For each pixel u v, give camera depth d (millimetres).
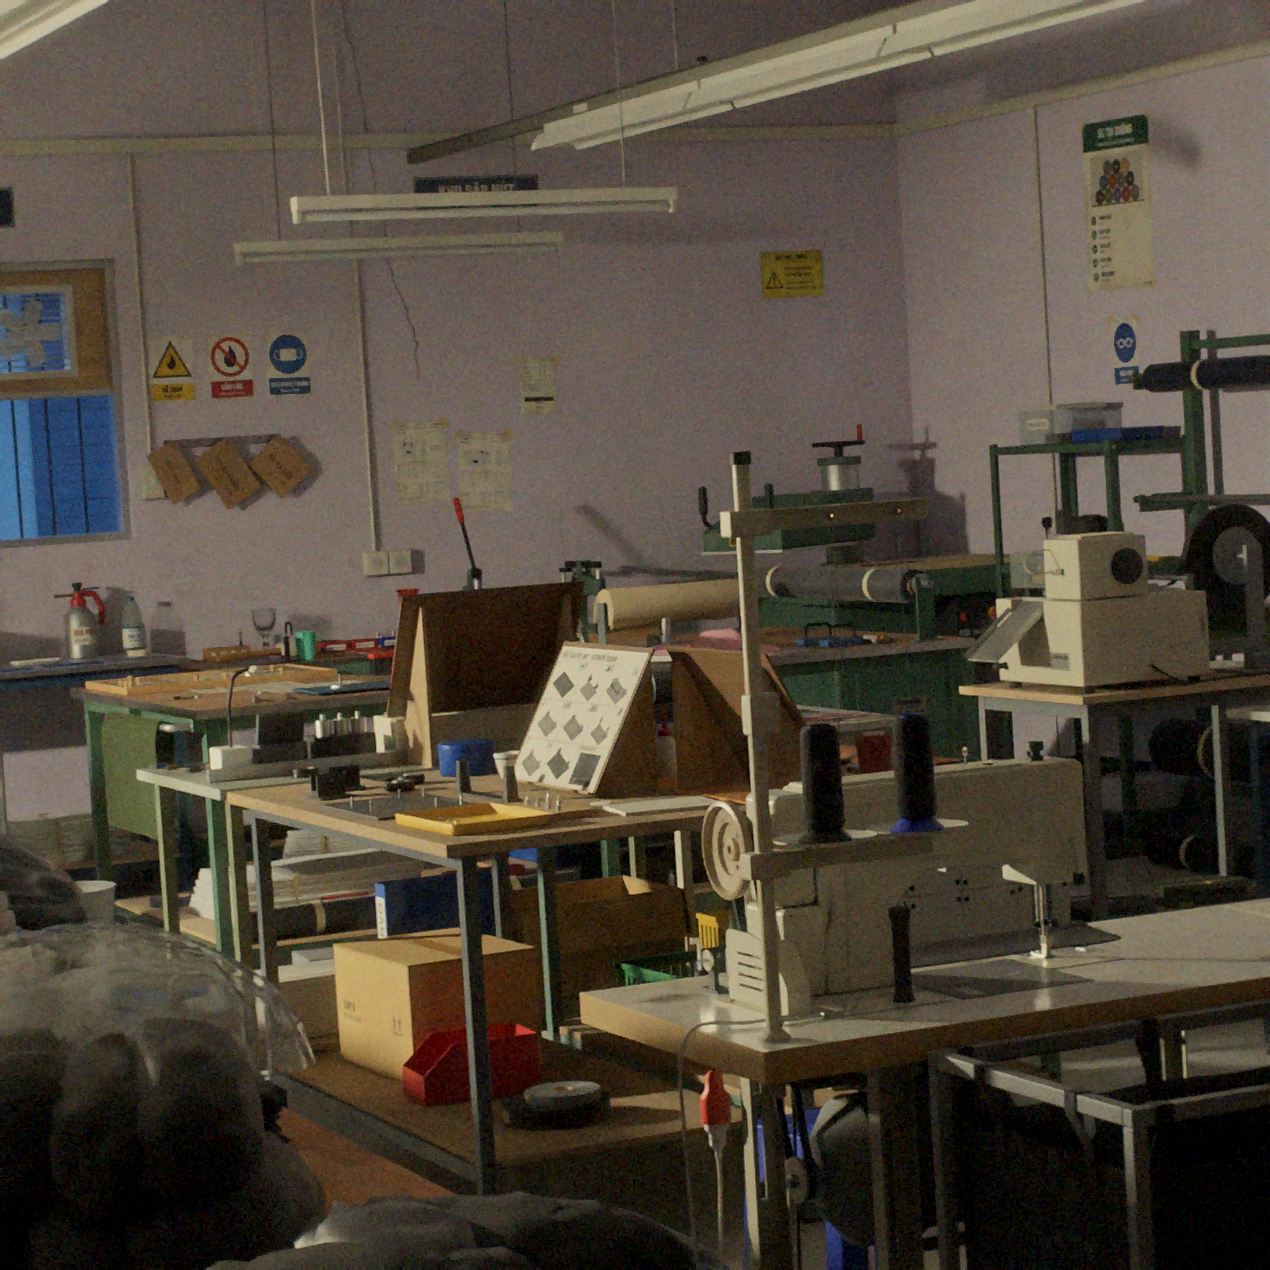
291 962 9790
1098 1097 3645
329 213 9509
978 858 4376
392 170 12034
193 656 11772
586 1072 6693
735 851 4264
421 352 12102
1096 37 11562
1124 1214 3642
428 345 12113
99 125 11571
